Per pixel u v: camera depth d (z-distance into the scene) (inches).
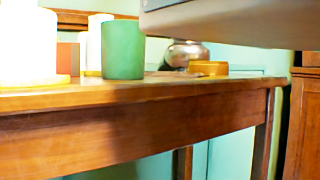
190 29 7.28
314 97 42.58
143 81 13.66
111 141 12.94
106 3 26.05
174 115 15.50
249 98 20.63
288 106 55.74
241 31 7.28
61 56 16.31
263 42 10.50
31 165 10.40
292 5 4.00
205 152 37.83
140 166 30.48
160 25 7.24
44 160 10.78
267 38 8.81
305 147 43.96
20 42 9.75
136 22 14.43
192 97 16.35
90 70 19.29
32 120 10.37
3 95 8.55
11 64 9.62
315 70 41.78
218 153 39.90
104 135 12.67
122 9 27.31
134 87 12.20
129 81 13.61
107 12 25.92
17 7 9.58
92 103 10.89
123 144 13.41
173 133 15.57
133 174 29.91
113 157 13.07
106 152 12.80
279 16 4.64
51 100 9.74
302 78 44.14
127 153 13.60
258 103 21.66
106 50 14.54
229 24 6.07
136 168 30.13
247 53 42.84
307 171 43.47
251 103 20.90
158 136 14.86
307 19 4.65
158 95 13.11
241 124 20.20
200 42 27.10
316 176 41.94
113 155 13.07
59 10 22.67
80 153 11.90
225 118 18.74
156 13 7.31
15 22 9.52
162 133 15.03
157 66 30.57
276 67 50.23
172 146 15.61
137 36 14.59
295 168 45.69
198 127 16.94
